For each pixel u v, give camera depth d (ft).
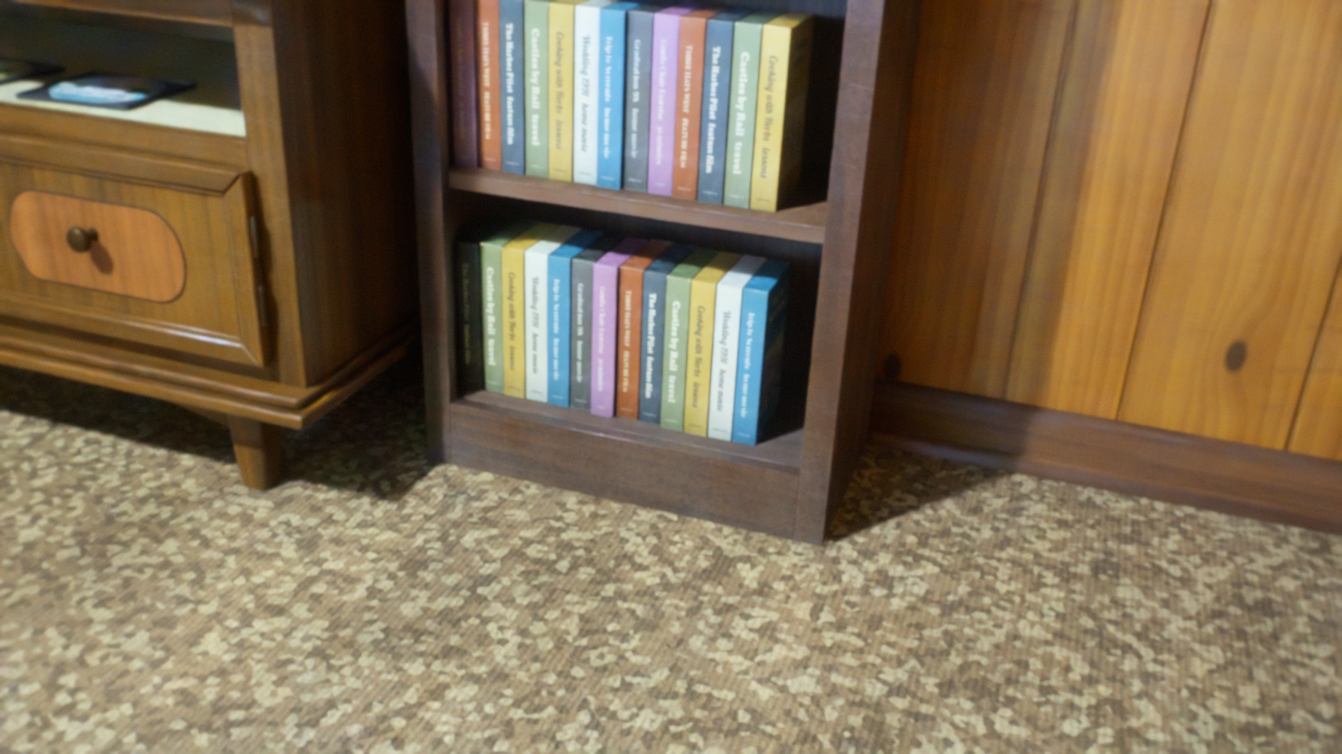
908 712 3.728
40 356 4.591
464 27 4.353
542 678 3.796
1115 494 4.976
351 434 5.149
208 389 4.382
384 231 4.657
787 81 4.067
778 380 4.827
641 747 3.542
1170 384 4.825
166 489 4.693
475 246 4.684
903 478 5.018
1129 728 3.707
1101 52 4.429
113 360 4.494
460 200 4.739
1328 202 4.378
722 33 4.051
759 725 3.647
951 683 3.860
